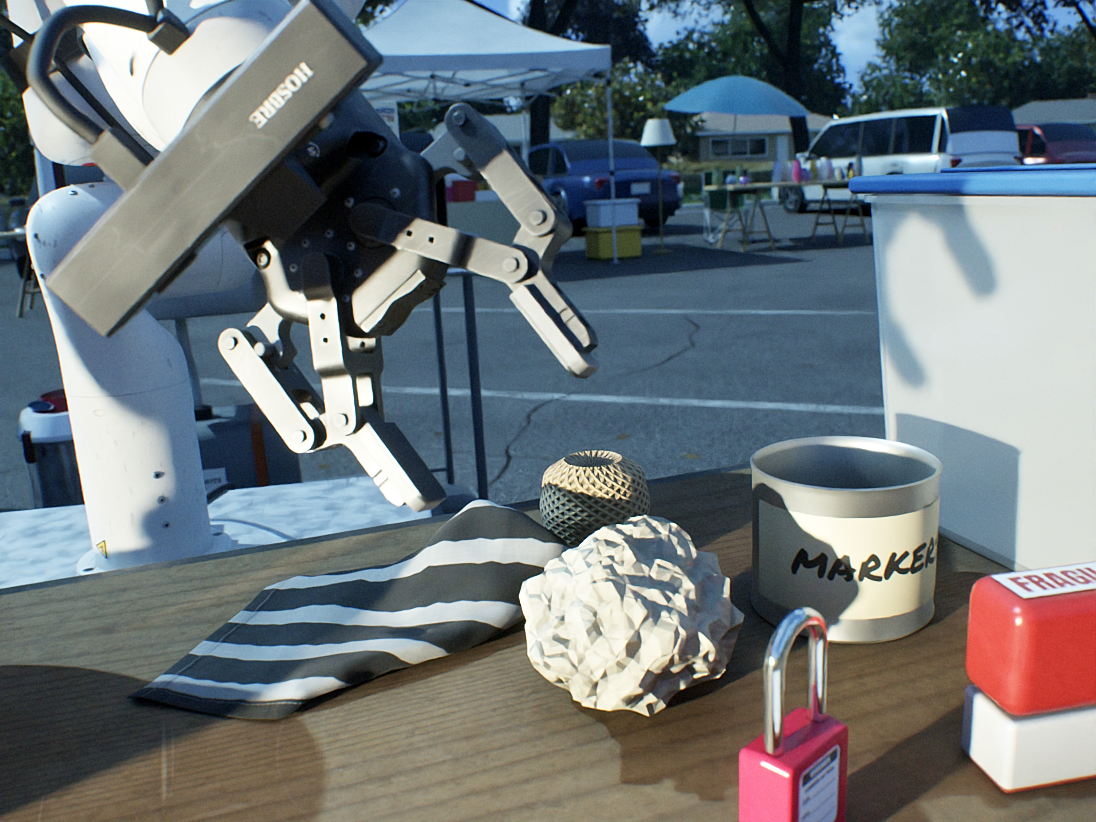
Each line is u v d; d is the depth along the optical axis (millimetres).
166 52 349
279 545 645
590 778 374
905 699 415
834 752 320
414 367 5315
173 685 459
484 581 503
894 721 399
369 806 364
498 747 399
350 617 510
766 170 32293
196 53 347
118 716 437
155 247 291
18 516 944
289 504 937
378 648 460
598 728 409
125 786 383
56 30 298
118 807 370
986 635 347
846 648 463
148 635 520
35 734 424
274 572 599
